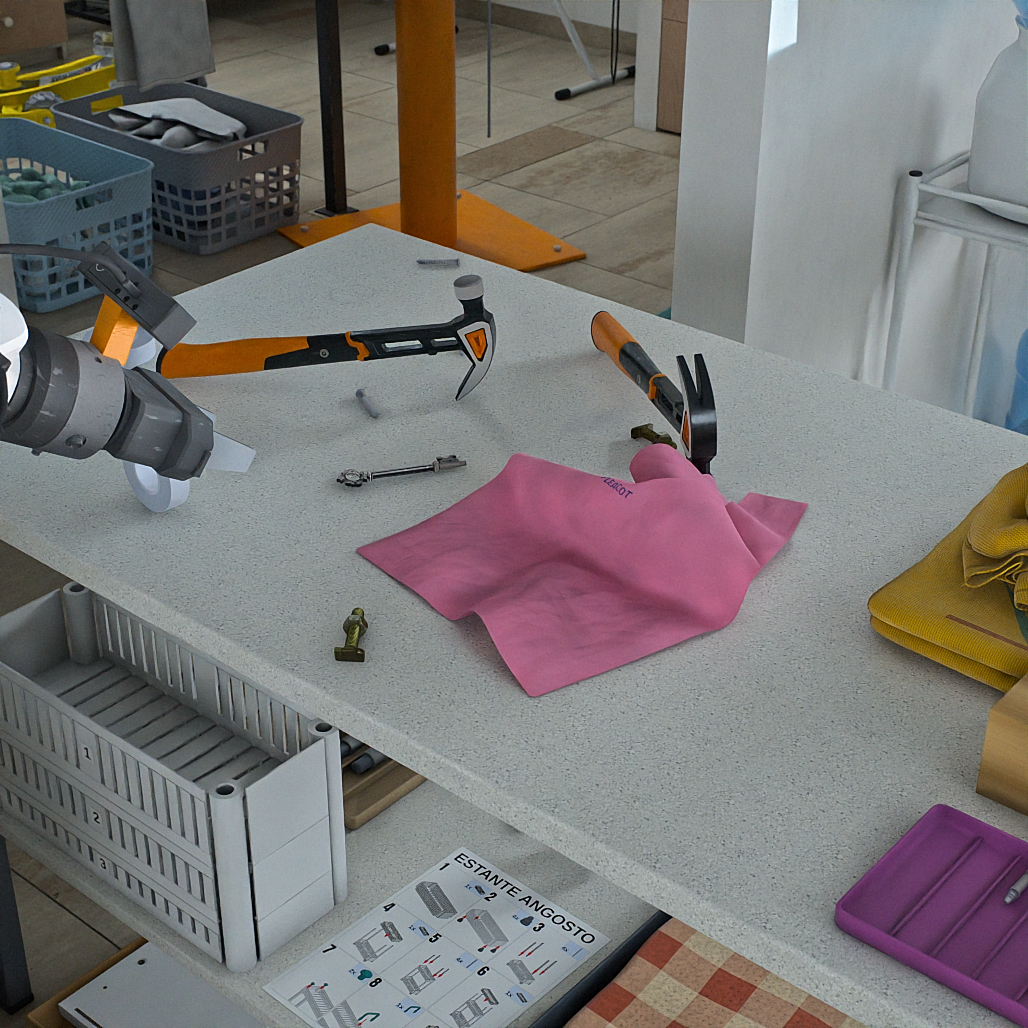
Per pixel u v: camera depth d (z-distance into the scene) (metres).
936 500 1.529
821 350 2.471
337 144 4.247
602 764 1.199
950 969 1.011
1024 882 1.084
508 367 1.763
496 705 1.258
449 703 1.260
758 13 2.088
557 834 1.151
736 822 1.147
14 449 1.598
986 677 1.271
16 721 1.732
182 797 1.564
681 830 1.139
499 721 1.241
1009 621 1.296
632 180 4.574
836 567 1.429
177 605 1.371
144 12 3.534
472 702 1.261
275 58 5.579
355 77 5.398
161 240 4.147
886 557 1.444
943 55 2.460
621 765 1.198
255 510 1.503
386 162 4.686
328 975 1.625
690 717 1.247
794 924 1.064
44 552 1.465
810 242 2.340
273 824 1.584
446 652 1.317
